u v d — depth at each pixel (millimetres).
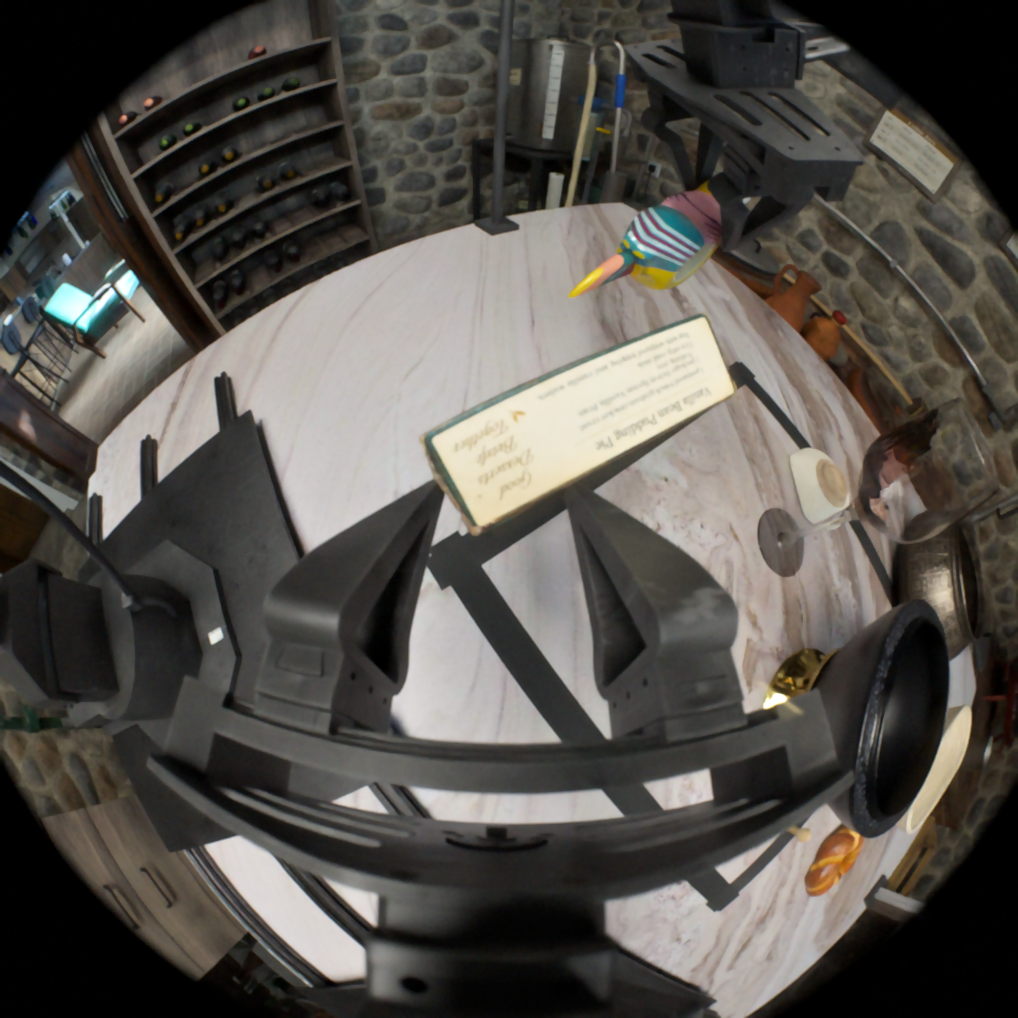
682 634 58
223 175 647
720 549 294
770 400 373
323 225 1226
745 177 77
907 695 151
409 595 98
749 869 168
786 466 337
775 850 174
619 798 212
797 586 284
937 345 527
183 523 241
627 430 99
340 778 184
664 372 98
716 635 58
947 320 433
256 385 332
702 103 56
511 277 417
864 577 292
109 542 221
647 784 216
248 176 738
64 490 863
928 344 566
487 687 243
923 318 531
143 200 370
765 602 277
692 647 59
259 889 133
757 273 780
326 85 490
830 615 274
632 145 1071
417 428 319
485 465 96
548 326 381
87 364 1437
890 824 71
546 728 234
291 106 557
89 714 110
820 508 297
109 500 262
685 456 328
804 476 315
